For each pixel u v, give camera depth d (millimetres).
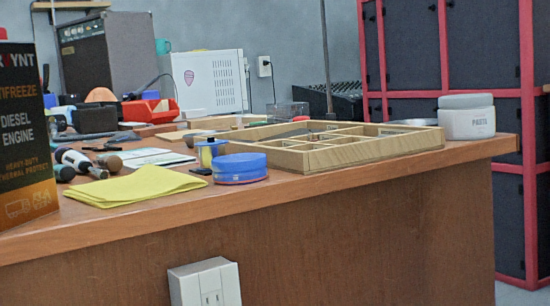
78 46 2524
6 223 578
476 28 2156
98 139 1434
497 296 2097
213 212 664
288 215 751
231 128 1415
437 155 833
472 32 2174
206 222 694
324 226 781
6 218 579
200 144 811
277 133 1121
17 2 2721
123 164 879
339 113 2995
